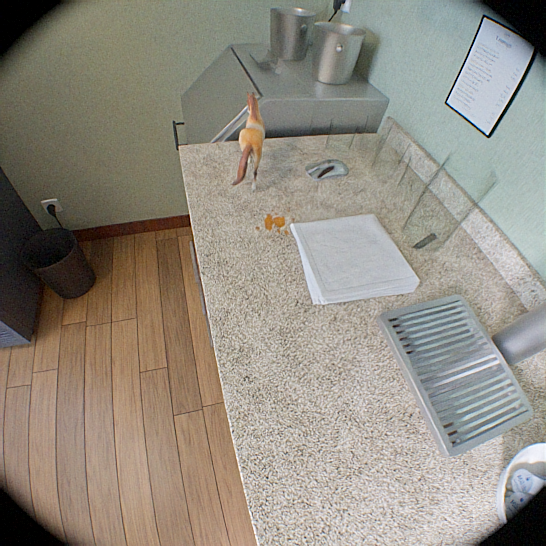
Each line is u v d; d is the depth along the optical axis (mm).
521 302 567
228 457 1120
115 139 1264
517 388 436
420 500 357
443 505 353
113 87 1086
